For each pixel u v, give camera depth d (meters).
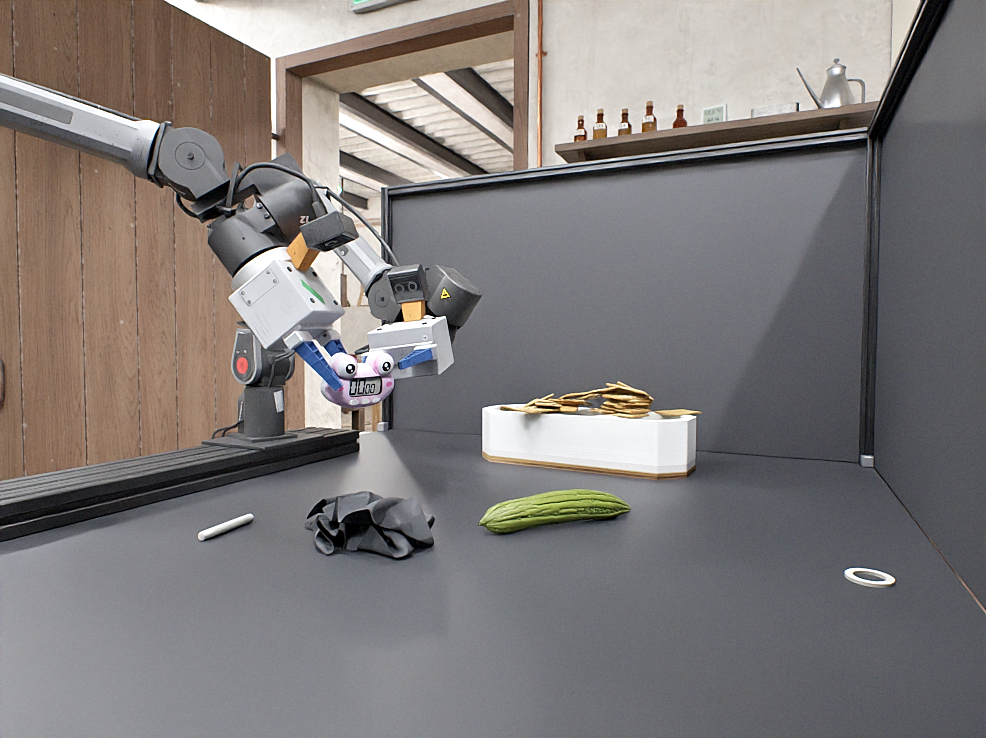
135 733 0.323
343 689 0.366
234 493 0.840
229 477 0.894
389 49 2.550
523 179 1.294
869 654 0.408
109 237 2.048
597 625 0.450
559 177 1.275
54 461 1.909
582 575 0.547
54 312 1.900
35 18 1.833
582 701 0.354
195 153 0.577
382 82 3.013
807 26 1.882
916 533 0.668
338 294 3.186
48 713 0.340
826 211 1.073
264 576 0.542
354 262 0.894
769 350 1.120
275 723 0.333
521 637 0.431
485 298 1.357
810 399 1.094
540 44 2.212
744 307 1.135
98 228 2.015
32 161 1.836
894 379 0.867
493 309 1.350
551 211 1.285
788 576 0.545
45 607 0.476
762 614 0.468
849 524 0.702
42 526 0.665
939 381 0.624
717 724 0.333
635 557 0.593
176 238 2.269
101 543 0.629
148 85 2.157
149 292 2.179
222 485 0.884
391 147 8.921
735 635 0.435
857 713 0.342
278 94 2.749
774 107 1.795
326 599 0.494
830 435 1.083
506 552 0.607
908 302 0.783
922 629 0.443
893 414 0.868
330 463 1.051
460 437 1.345
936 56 0.660
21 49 1.802
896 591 0.512
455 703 0.352
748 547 0.623
